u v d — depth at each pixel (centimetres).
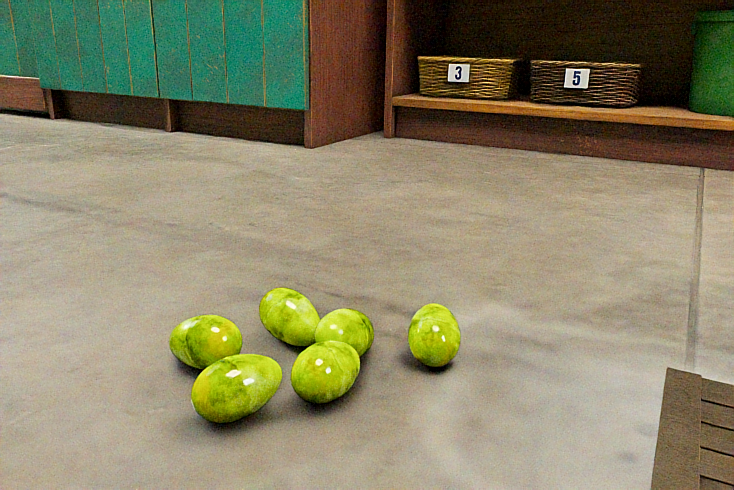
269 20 130.5
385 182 107.3
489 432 39.9
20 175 106.6
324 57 135.2
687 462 36.7
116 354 48.5
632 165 126.5
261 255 70.8
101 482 34.7
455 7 169.6
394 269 67.4
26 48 170.8
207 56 140.6
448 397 43.7
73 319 54.2
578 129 134.5
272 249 72.8
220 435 39.0
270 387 39.7
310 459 37.0
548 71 139.4
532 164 125.3
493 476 35.9
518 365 48.1
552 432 40.0
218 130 151.4
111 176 107.3
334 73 139.9
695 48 129.4
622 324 55.5
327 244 74.9
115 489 34.2
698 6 143.8
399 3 145.1
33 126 160.2
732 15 119.2
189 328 44.8
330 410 41.9
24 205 88.7
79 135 148.1
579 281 65.1
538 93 142.1
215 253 71.1
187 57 143.3
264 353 49.1
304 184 104.6
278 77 133.4
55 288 60.6
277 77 133.5
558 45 160.1
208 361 44.3
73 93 171.5
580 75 135.1
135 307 56.8
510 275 66.4
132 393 43.3
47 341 50.3
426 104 146.4
